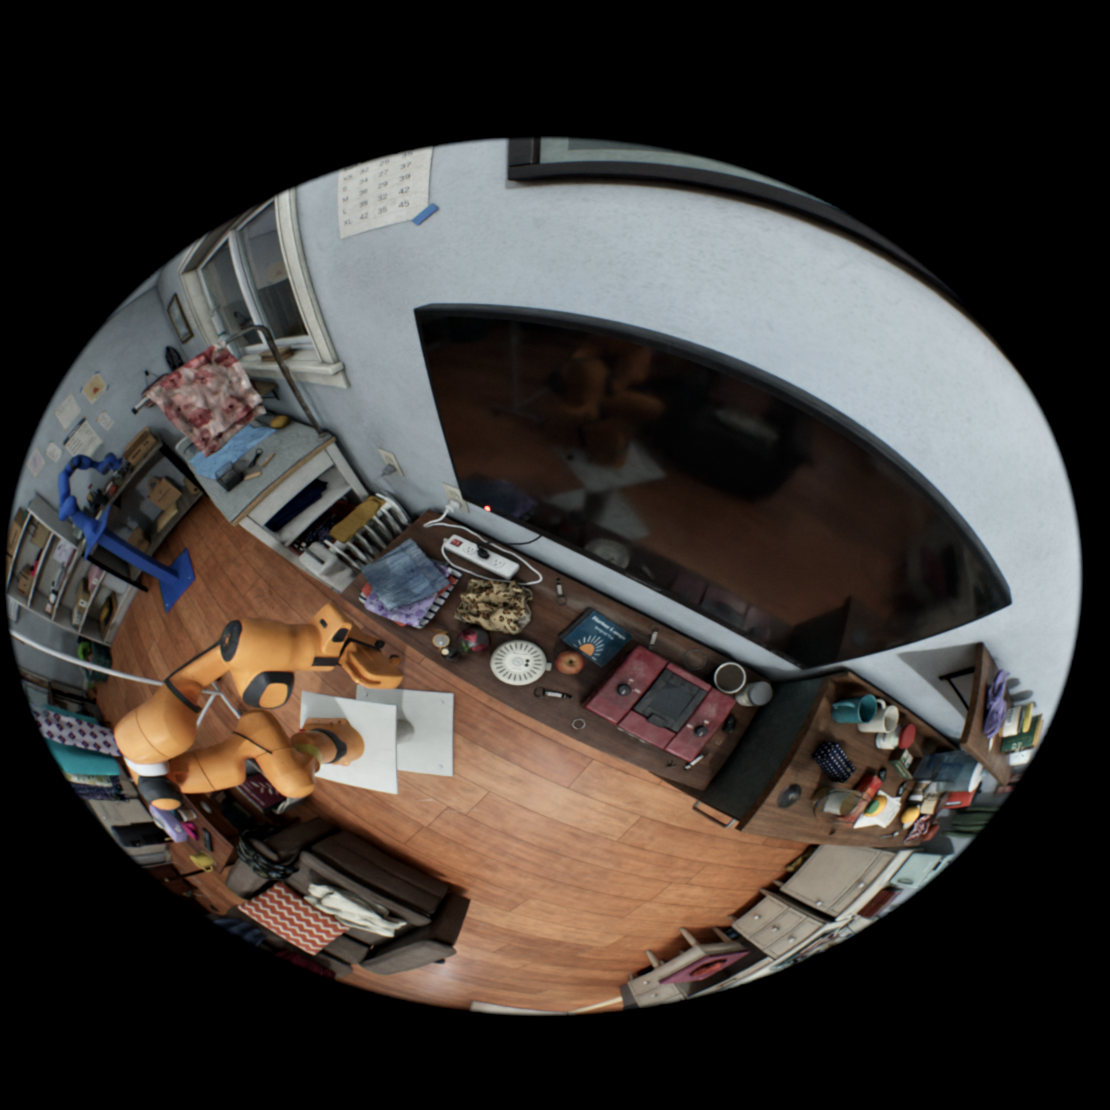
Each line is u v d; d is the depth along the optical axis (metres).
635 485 0.352
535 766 1.220
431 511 1.041
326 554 0.957
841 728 0.522
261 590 1.531
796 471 0.217
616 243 0.151
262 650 0.336
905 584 0.212
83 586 0.836
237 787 0.790
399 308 0.336
